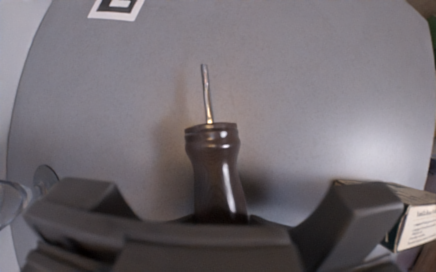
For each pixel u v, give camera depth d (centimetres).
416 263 89.8
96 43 15.6
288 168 15.9
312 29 15.6
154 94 15.7
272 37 15.6
